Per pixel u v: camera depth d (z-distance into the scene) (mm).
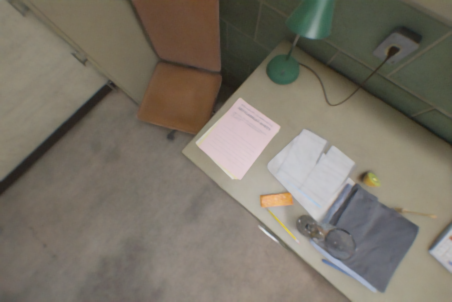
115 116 1518
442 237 559
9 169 1328
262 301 1177
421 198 598
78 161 1438
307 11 377
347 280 551
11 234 1327
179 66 1084
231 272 1222
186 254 1256
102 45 900
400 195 602
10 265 1279
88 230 1315
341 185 607
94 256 1273
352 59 658
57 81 1201
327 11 370
